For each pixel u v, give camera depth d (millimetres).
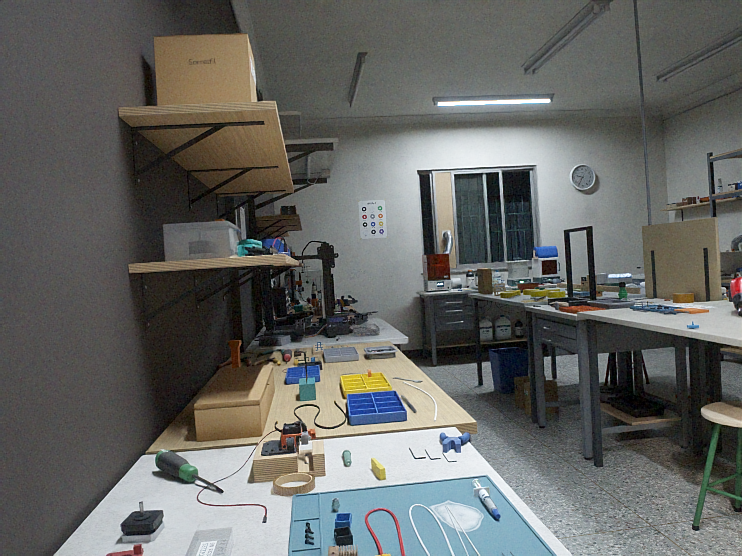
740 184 4842
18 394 652
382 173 6343
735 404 2158
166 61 1267
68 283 812
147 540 706
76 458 796
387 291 6361
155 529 715
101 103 993
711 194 5092
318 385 1597
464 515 721
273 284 5165
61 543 729
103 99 1004
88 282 886
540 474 2794
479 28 4002
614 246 6627
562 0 3619
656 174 6672
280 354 2225
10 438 627
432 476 869
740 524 2137
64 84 837
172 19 1614
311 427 1180
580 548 2062
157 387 1232
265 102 1109
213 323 1982
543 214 6535
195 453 1053
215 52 1277
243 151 1477
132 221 1133
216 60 1278
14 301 658
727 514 2227
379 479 871
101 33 1011
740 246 5582
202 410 1125
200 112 1096
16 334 657
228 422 1130
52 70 798
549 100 5792
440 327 5834
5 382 626
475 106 6098
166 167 1444
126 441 1009
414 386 1489
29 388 678
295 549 657
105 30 1034
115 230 1028
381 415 1176
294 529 713
